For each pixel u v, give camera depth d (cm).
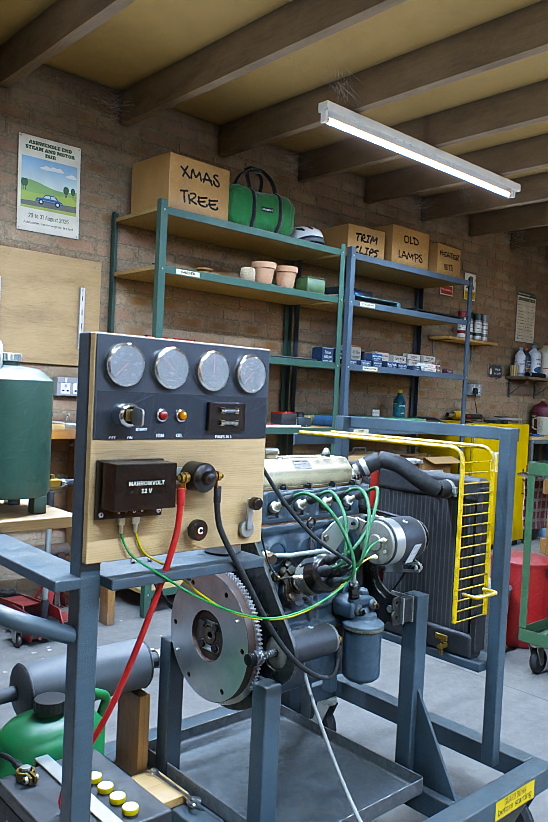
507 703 255.0
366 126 331.0
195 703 242.7
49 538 288.8
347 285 409.3
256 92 350.1
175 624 152.9
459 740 184.6
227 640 140.0
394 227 440.0
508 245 596.2
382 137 343.9
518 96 331.0
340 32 288.7
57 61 326.8
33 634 92.7
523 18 264.3
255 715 134.7
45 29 281.7
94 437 94.3
